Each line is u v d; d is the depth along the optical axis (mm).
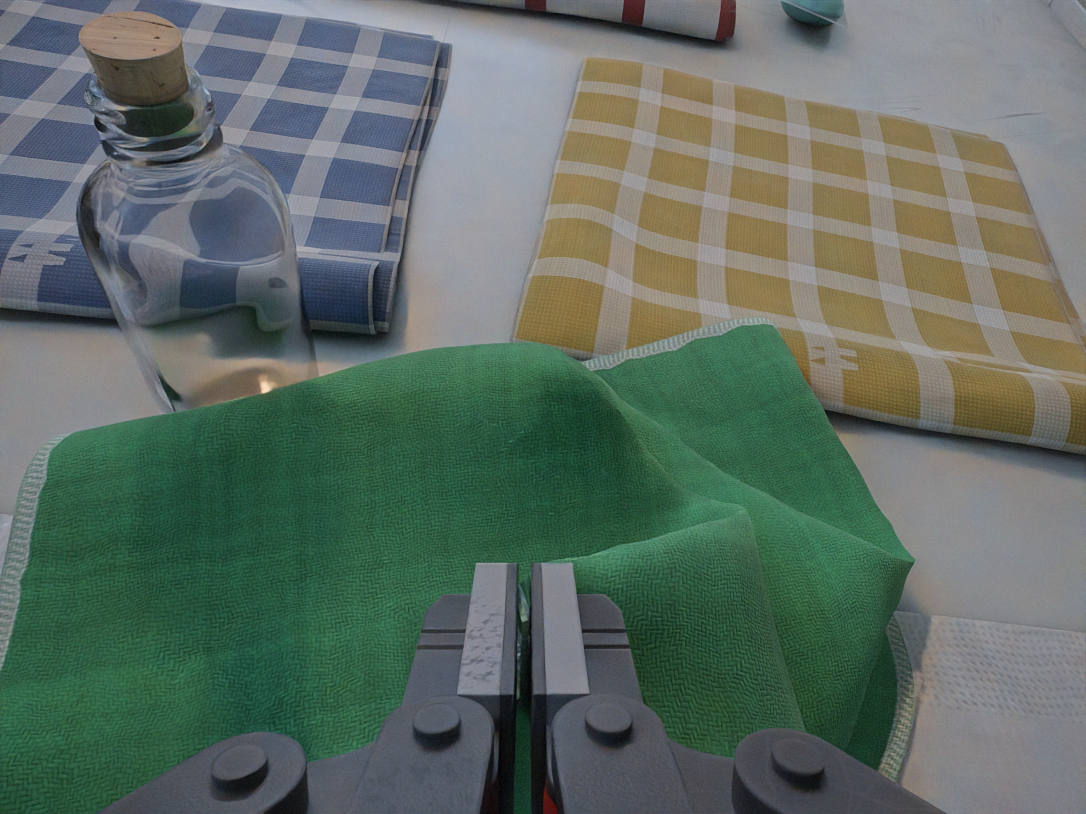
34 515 158
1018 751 172
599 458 171
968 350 253
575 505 168
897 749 167
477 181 288
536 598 109
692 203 290
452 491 166
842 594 170
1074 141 375
